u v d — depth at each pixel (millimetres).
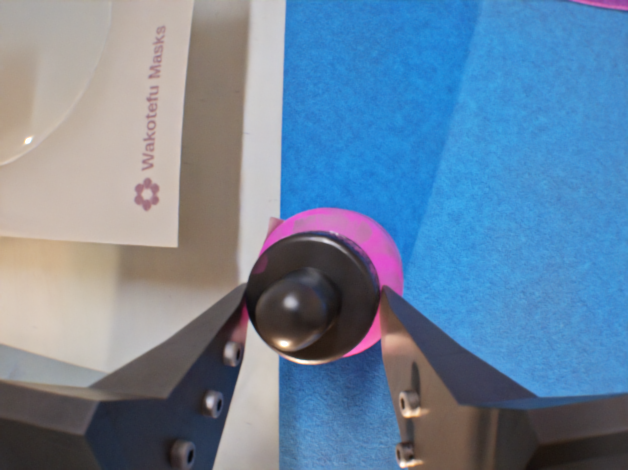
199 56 189
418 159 167
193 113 190
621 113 148
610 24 147
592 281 154
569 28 151
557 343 157
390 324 109
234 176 187
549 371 158
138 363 80
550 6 152
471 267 164
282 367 181
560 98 154
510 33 157
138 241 131
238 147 186
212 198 189
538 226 158
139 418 60
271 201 184
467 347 165
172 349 86
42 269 212
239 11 185
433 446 80
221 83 187
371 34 169
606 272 152
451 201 165
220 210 189
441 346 89
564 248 156
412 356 93
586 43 150
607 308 152
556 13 152
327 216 137
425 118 166
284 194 178
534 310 159
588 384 154
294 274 103
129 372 76
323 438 178
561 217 156
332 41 172
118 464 53
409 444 93
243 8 184
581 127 153
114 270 201
